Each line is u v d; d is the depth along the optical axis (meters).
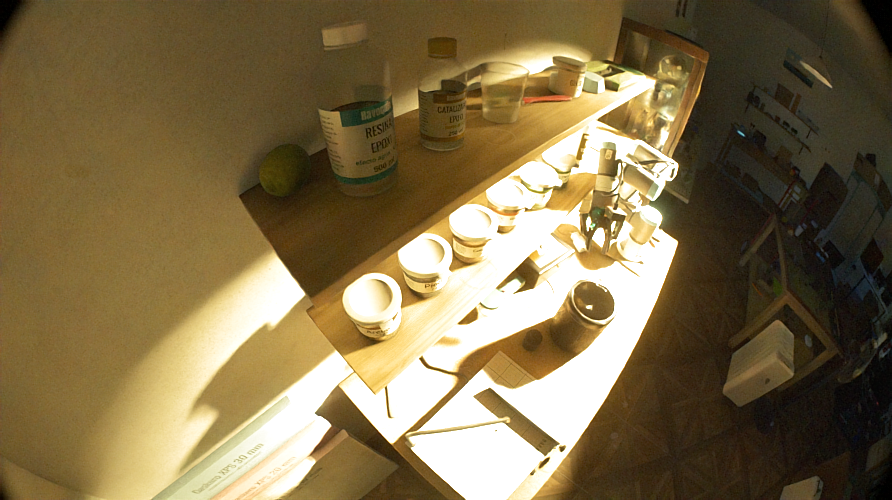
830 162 1.530
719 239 2.397
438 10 0.369
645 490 1.142
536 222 0.699
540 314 0.951
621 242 1.096
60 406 0.166
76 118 0.118
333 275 0.252
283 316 0.515
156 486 0.396
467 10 0.402
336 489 0.960
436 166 0.354
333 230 0.287
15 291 0.092
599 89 0.573
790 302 1.100
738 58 2.112
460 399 0.745
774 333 1.082
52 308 0.153
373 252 0.269
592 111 0.498
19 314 0.100
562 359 0.850
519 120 0.445
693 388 1.495
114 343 0.255
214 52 0.209
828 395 1.037
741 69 2.176
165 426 0.382
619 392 1.553
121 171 0.194
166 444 0.396
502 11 0.451
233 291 0.402
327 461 0.802
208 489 0.517
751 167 2.841
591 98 0.550
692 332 1.763
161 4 0.127
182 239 0.298
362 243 0.275
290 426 0.670
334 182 0.337
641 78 0.763
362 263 0.263
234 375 0.485
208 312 0.381
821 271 1.151
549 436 0.655
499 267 0.614
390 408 0.762
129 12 0.104
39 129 0.079
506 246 0.650
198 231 0.312
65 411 0.176
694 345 1.695
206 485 0.507
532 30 0.541
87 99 0.120
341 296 0.570
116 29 0.104
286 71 0.287
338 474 0.903
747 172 2.938
